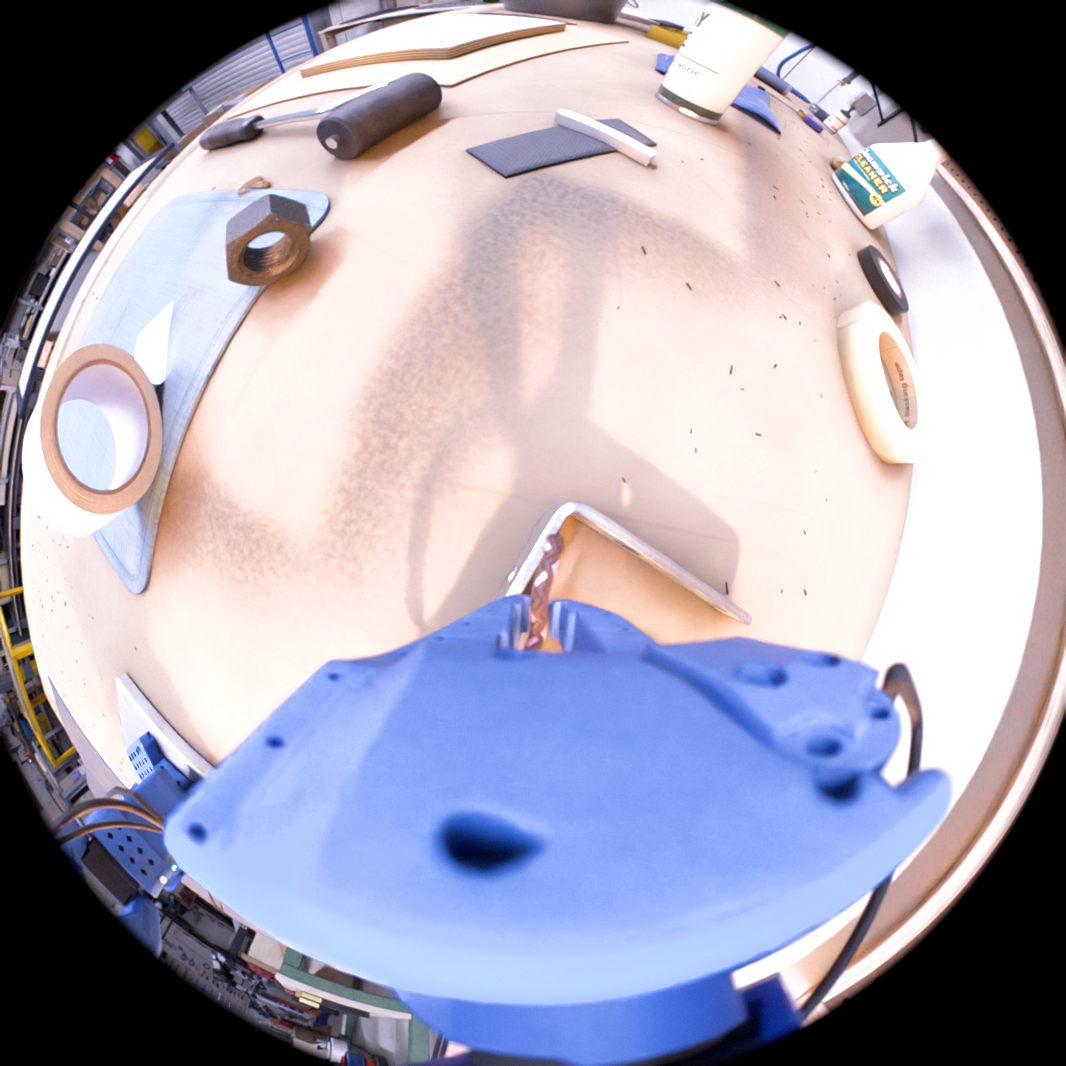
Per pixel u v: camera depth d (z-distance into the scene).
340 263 0.109
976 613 0.079
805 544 0.148
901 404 0.148
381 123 0.077
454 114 0.099
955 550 0.112
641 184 0.119
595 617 0.079
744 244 0.129
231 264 0.073
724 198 0.124
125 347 0.086
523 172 0.112
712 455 0.136
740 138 0.118
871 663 0.163
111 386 0.064
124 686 0.097
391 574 0.126
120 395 0.073
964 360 0.093
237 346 0.107
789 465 0.142
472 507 0.127
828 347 0.141
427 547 0.127
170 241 0.078
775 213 0.129
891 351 0.135
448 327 0.119
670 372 0.131
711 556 0.140
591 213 0.119
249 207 0.061
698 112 0.102
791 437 0.141
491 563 0.130
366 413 0.119
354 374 0.117
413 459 0.123
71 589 0.091
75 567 0.092
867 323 0.118
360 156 0.098
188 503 0.110
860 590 0.159
